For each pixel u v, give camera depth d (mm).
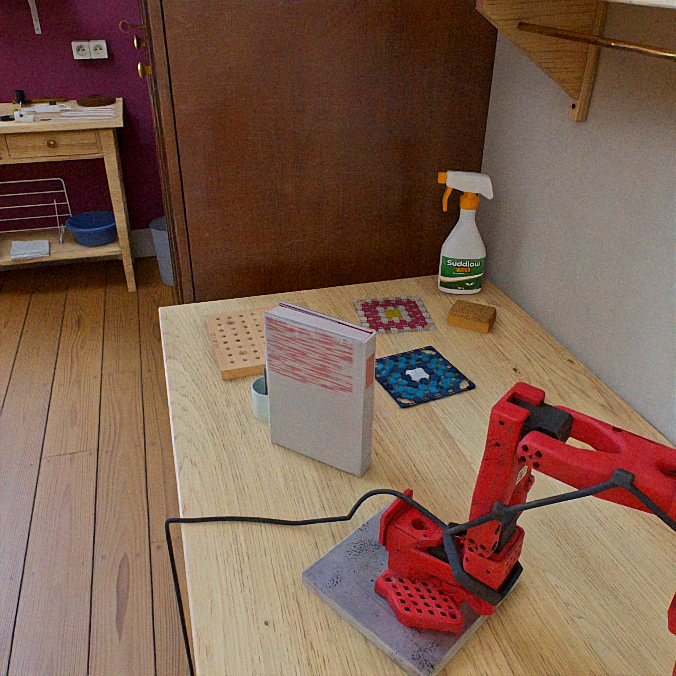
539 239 1132
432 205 1309
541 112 1078
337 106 1161
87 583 1577
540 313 1160
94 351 2482
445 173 1141
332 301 1204
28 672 1382
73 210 3060
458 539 600
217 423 892
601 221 968
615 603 650
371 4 1093
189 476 803
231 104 1111
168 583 1578
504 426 481
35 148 2522
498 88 1197
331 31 1097
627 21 864
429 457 835
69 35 2711
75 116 2551
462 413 915
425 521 628
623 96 889
